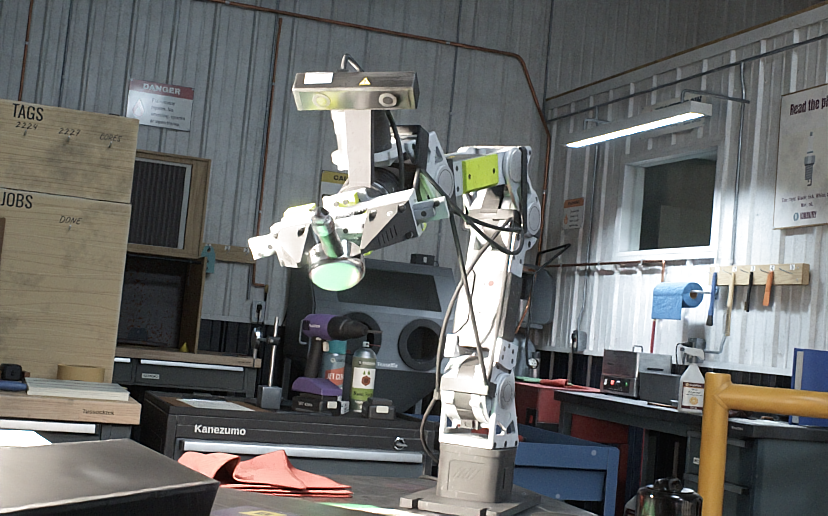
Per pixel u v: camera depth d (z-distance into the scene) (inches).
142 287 250.85
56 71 247.42
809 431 163.13
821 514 163.86
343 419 105.81
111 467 17.51
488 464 56.08
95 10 250.61
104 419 98.21
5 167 117.32
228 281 258.02
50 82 247.01
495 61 283.93
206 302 256.84
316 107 45.94
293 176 264.88
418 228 43.66
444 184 50.81
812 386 167.58
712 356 210.14
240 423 102.47
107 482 16.74
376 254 271.27
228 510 20.01
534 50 287.94
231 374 235.12
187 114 256.17
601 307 250.50
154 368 229.78
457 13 280.99
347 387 243.96
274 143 263.70
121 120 121.55
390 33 273.16
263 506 20.85
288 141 264.88
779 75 201.39
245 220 260.65
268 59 263.99
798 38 197.48
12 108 117.78
